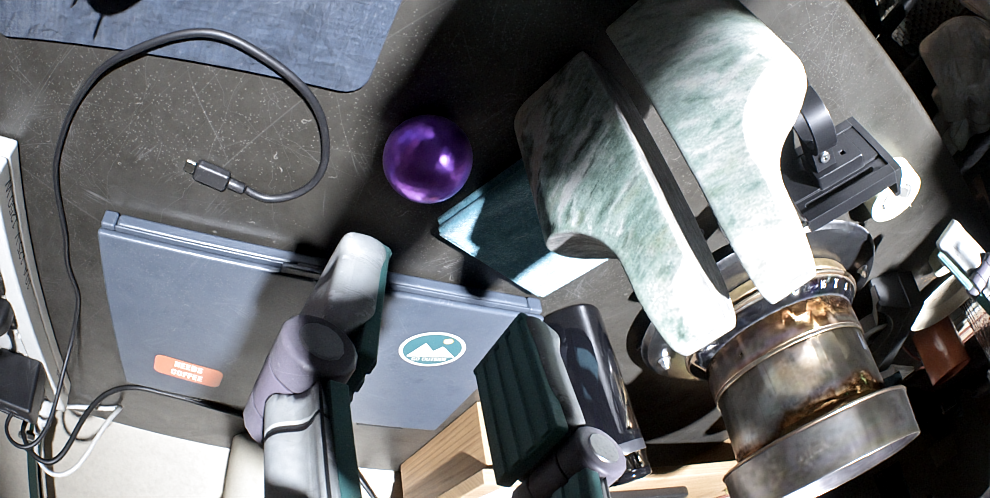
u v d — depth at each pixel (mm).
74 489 417
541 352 137
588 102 227
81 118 214
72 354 374
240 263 294
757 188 152
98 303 328
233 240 301
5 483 351
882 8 1016
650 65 206
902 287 468
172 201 273
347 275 115
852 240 376
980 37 547
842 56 262
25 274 260
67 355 324
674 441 757
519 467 119
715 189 164
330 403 82
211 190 273
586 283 395
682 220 187
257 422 91
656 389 576
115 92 210
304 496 69
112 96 211
